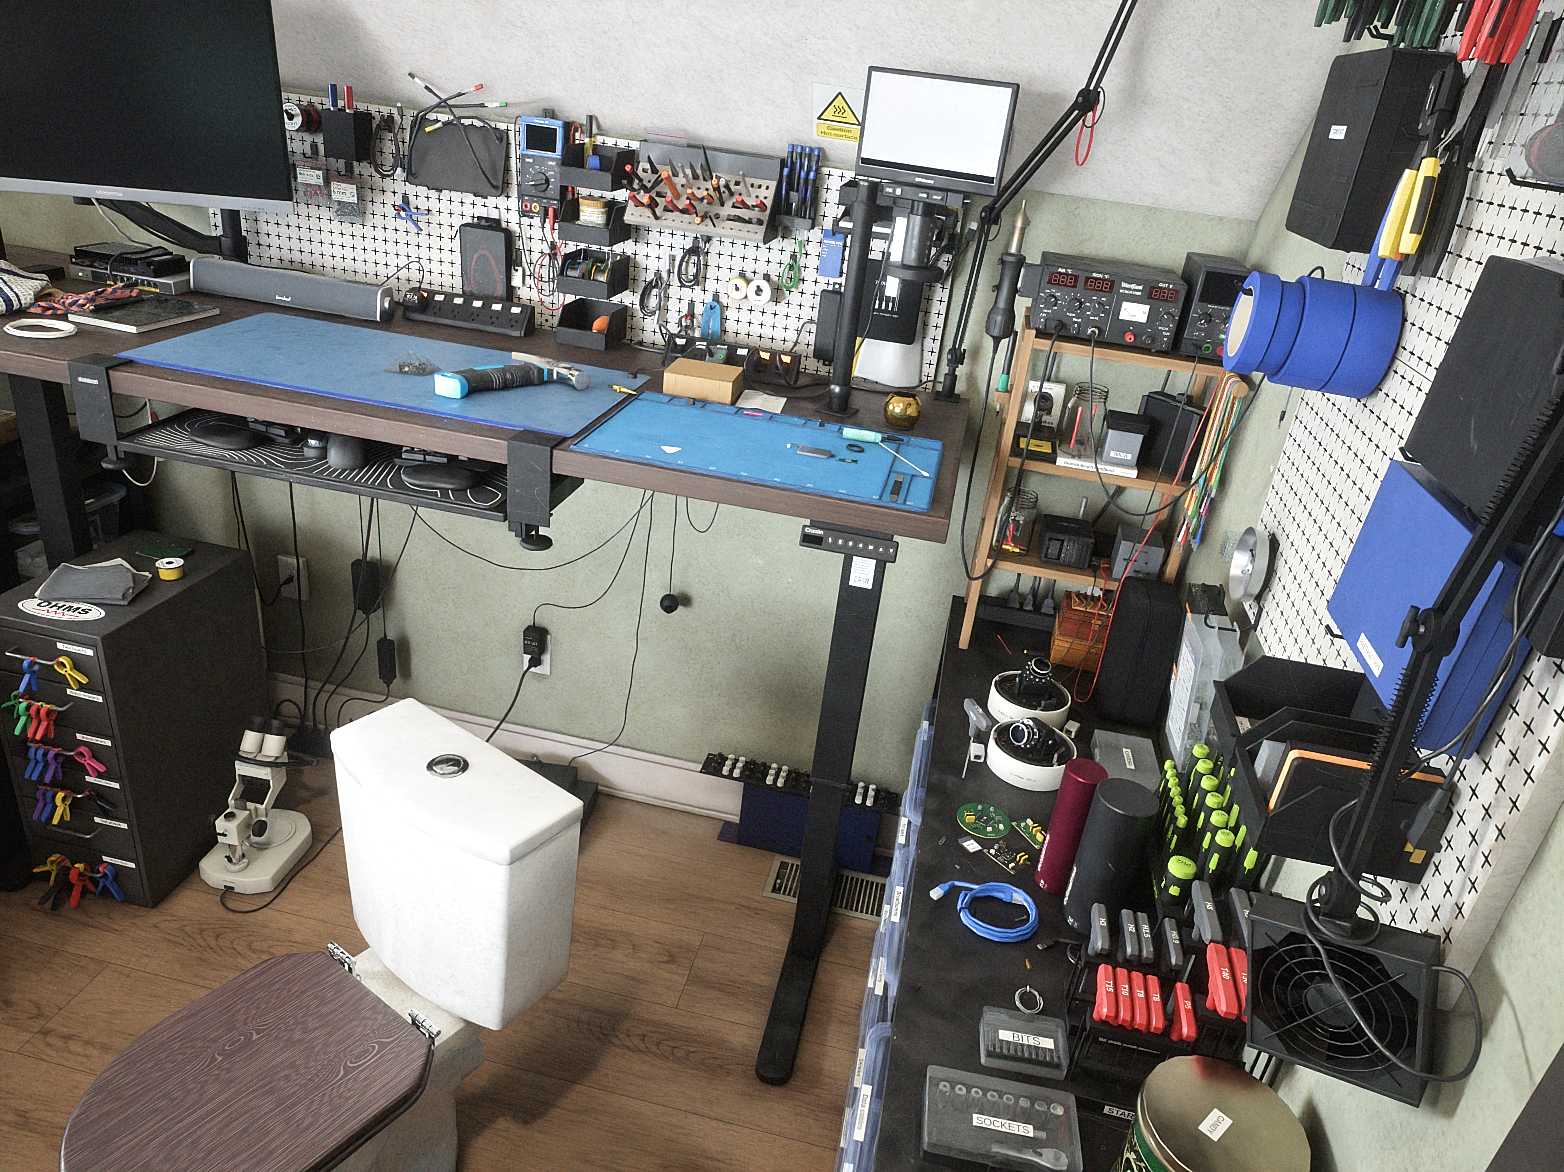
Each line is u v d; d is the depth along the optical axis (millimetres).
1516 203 939
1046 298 1807
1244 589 1479
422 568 2632
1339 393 1189
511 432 1639
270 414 1662
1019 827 1602
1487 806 805
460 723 2792
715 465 1603
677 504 2424
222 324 1991
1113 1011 1114
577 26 1883
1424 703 762
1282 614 1350
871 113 1707
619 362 2081
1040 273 1837
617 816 2706
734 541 2435
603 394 1868
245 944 2201
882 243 2081
